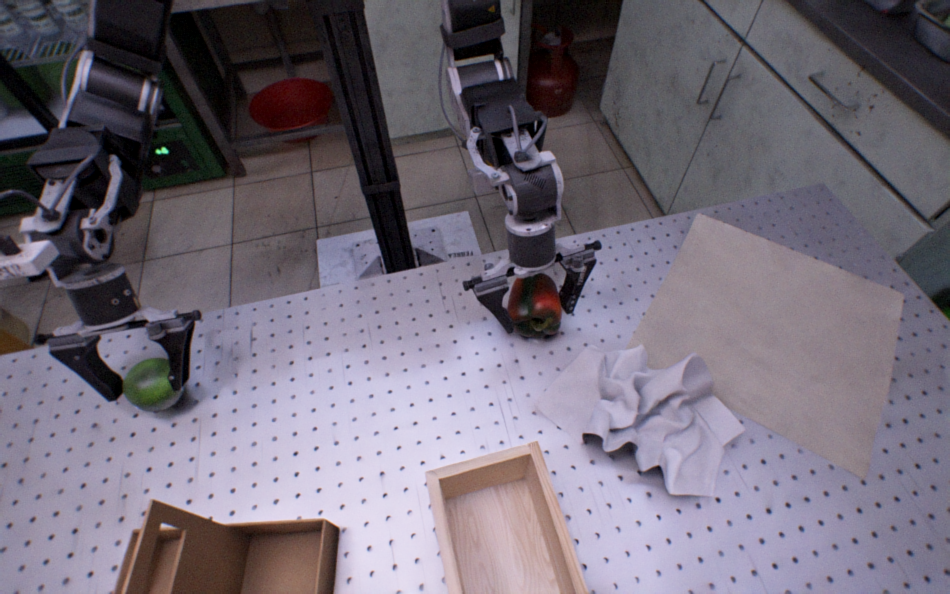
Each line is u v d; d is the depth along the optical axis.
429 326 0.706
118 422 0.633
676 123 1.527
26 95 1.509
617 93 1.854
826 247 0.775
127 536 0.559
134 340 0.699
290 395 0.650
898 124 0.875
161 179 1.850
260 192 1.900
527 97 2.069
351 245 1.138
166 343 0.566
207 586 0.461
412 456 0.604
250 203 1.868
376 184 0.793
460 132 2.061
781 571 0.531
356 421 0.630
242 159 2.006
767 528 0.555
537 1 2.235
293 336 0.700
